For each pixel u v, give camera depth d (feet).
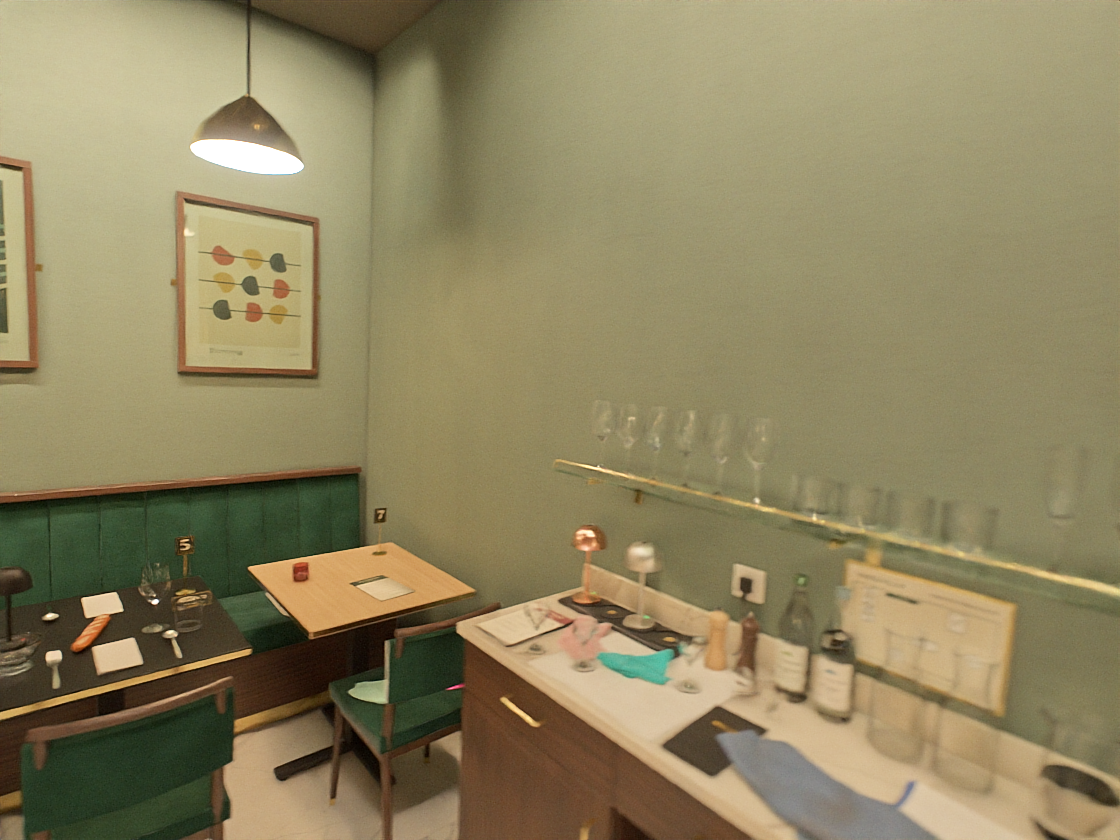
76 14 7.955
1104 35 3.492
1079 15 3.571
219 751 5.055
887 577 4.398
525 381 7.590
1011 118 3.822
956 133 4.045
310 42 9.847
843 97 4.589
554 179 7.084
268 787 7.636
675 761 3.858
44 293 8.027
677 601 5.812
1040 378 3.743
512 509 7.862
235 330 9.518
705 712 4.360
